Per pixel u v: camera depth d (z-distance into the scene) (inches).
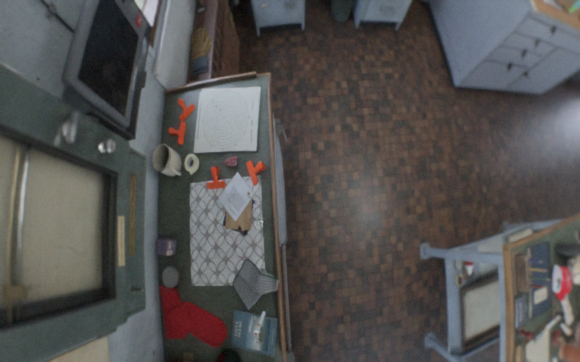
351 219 62.94
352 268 60.60
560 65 45.84
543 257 26.01
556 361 22.39
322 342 57.34
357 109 68.60
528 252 26.94
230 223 28.41
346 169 65.45
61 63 13.19
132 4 16.17
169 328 26.13
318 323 58.32
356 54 72.15
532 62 48.34
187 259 27.95
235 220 28.45
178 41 36.29
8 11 7.55
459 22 59.17
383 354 55.84
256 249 27.94
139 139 25.70
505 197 61.73
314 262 61.28
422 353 55.07
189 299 27.03
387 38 73.21
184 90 32.39
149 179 27.70
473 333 44.47
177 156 29.06
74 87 10.61
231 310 26.71
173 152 28.09
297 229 62.99
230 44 56.03
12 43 8.31
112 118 15.01
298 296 59.82
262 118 30.95
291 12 65.92
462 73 62.15
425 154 65.44
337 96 69.54
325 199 64.17
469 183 63.24
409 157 65.45
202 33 40.94
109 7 13.04
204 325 26.20
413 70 70.73
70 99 14.54
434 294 57.99
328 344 57.17
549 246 26.22
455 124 66.91
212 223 28.66
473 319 45.14
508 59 49.48
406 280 59.25
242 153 30.18
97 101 12.85
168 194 29.55
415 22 74.55
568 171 61.73
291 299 59.74
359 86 69.98
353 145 66.63
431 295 58.01
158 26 29.18
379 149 66.17
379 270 60.16
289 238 62.64
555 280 24.90
